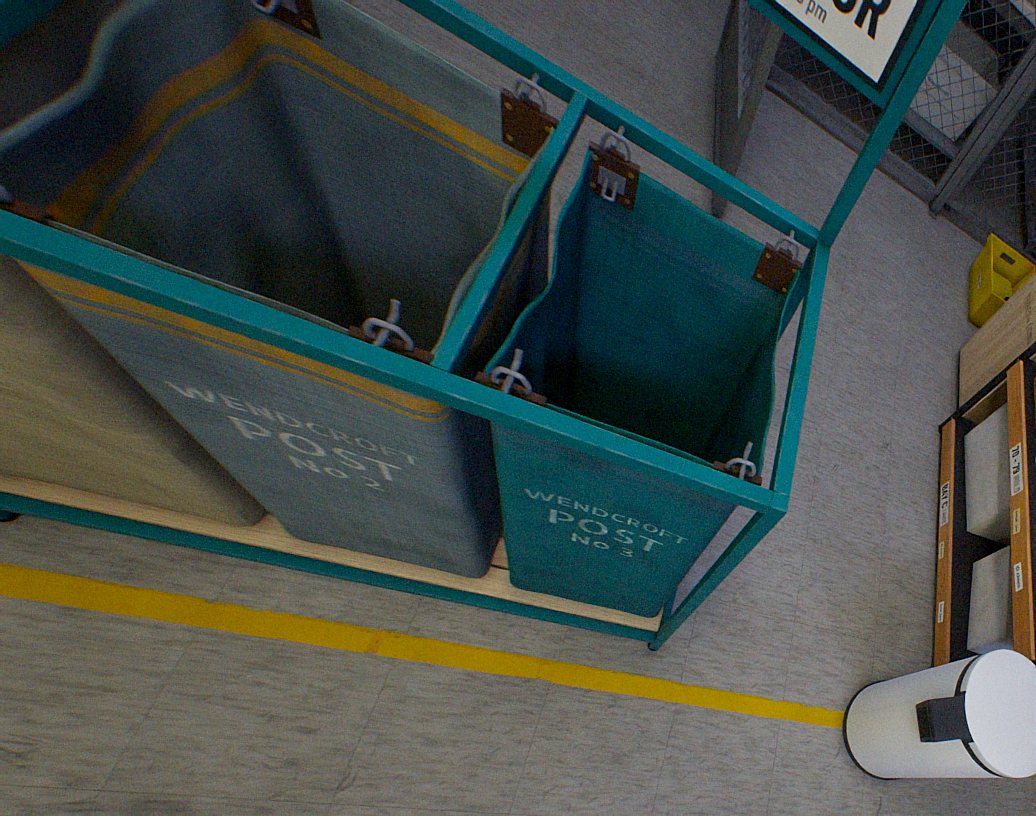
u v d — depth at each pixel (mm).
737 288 955
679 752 1413
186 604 1034
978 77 2464
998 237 2949
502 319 753
